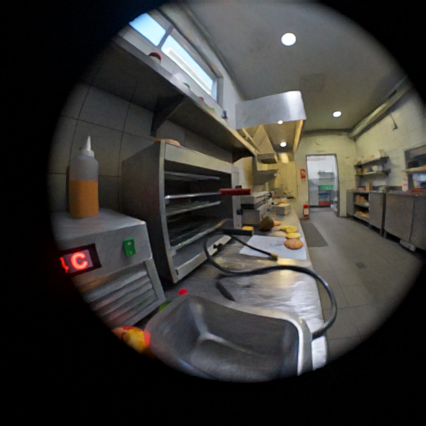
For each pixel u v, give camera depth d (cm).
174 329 8.5
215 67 113.2
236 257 40.4
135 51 16.1
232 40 96.1
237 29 80.8
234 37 91.8
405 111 96.0
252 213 73.9
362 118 240.5
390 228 126.8
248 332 10.0
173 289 22.2
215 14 59.1
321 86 168.3
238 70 149.3
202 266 34.2
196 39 71.1
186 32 60.7
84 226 9.7
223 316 11.4
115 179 35.1
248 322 10.3
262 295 21.9
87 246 7.6
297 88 185.4
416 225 73.1
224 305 11.6
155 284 15.8
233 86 160.6
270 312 10.2
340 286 85.3
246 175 197.1
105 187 31.0
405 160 122.5
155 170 23.7
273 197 236.4
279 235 58.6
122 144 37.4
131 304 10.5
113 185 34.3
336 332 40.0
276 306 18.2
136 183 27.4
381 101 147.5
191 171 45.1
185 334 9.3
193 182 67.2
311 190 532.8
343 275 99.6
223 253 43.4
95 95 21.7
